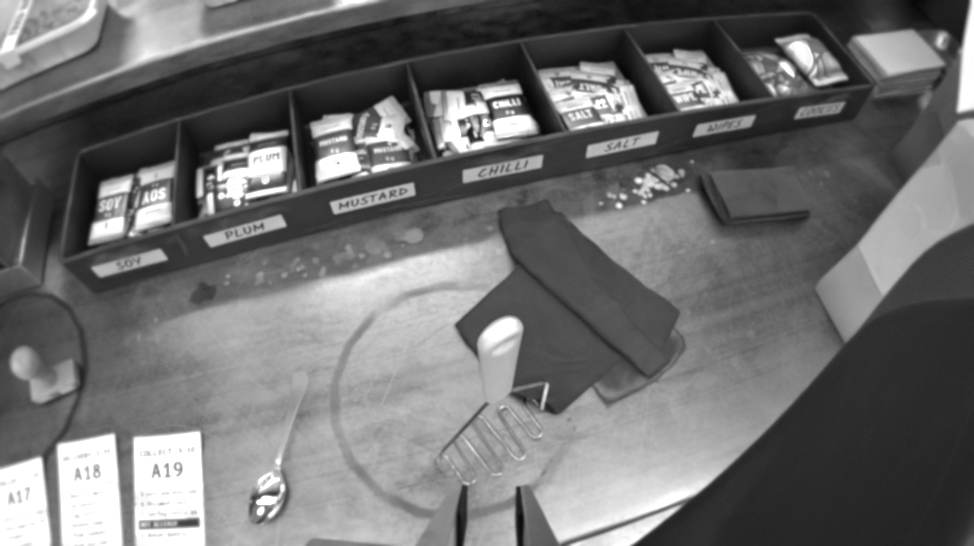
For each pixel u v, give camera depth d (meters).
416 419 0.503
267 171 0.584
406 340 0.541
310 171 0.630
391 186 0.568
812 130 0.697
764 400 0.516
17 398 0.487
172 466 0.467
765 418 0.507
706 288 0.575
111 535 0.429
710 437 0.498
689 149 0.663
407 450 0.489
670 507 0.473
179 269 0.572
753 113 0.634
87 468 0.458
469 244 0.594
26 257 0.532
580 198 0.627
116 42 0.542
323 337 0.540
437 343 0.540
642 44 0.708
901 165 0.661
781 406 0.512
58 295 0.551
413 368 0.527
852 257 0.506
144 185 0.575
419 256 0.586
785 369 0.531
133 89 0.702
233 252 0.575
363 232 0.599
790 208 0.603
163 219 0.556
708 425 0.504
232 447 0.482
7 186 0.527
